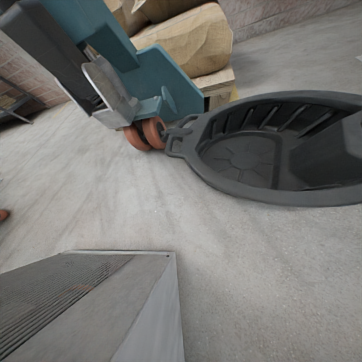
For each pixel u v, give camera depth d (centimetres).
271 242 25.1
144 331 12.2
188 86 36.4
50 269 24.3
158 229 33.4
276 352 18.5
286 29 72.1
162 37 34.6
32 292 17.3
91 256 29.8
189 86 36.3
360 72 40.5
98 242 36.7
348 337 17.4
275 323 19.8
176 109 45.2
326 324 18.4
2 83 123.1
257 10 68.7
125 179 47.1
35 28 12.5
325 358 17.1
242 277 23.7
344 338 17.4
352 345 17.0
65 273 22.2
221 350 20.0
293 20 71.6
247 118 33.5
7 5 11.5
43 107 153.9
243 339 19.9
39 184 64.1
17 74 113.0
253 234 26.6
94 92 19.7
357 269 20.2
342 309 18.7
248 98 28.5
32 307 14.4
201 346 20.8
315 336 18.2
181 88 37.1
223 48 35.4
